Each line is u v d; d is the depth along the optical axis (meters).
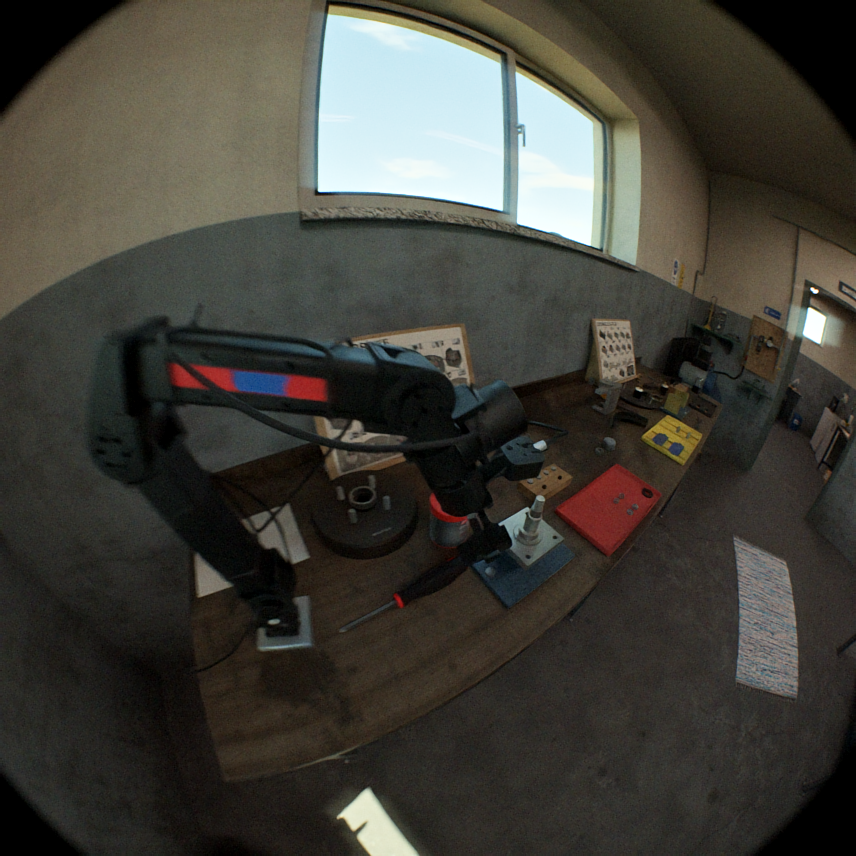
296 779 0.601
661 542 1.510
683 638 0.962
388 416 0.234
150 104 0.154
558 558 0.507
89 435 0.140
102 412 0.139
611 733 0.695
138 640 0.694
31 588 0.321
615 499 0.633
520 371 1.055
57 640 0.338
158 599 0.691
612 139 0.848
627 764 0.549
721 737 0.433
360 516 0.565
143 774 0.290
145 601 0.663
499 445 0.290
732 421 2.085
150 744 0.444
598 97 0.610
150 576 0.647
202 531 0.238
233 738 0.236
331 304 0.619
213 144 0.298
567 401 1.093
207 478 0.258
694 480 1.982
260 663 0.346
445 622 0.428
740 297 1.615
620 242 1.160
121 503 0.525
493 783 0.619
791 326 1.194
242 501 0.641
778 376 1.480
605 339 1.194
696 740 0.496
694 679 0.759
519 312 0.913
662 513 1.709
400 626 0.422
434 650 0.388
